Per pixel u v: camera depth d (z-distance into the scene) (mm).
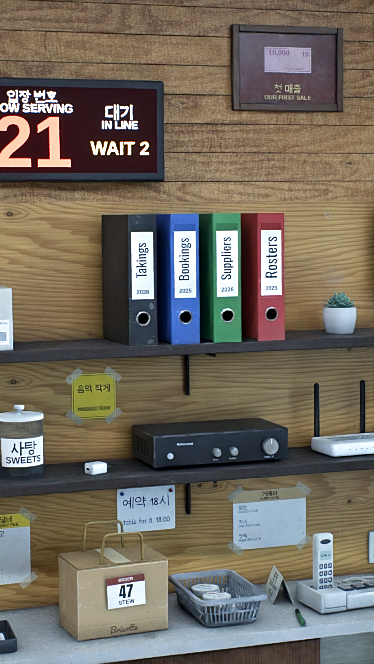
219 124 3387
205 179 3386
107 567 3047
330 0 3455
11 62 3212
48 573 3317
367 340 3281
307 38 3431
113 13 3280
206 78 3367
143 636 3074
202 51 3358
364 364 3542
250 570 3485
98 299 3303
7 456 3093
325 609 3223
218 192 3400
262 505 3481
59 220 3257
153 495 3386
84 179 3235
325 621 3172
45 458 3292
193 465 3254
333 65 3460
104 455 3338
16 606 3298
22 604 3302
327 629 3150
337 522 3553
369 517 3581
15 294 3238
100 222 3290
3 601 3287
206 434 3205
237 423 3345
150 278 3106
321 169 3482
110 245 3211
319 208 3468
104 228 3254
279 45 3409
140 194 3337
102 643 3027
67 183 3277
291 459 3319
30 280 3246
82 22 3258
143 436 3242
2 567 3277
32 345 3151
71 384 3298
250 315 3238
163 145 3290
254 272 3205
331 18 3459
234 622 3141
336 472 3541
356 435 3452
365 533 3581
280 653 3128
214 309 3162
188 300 3139
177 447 3184
